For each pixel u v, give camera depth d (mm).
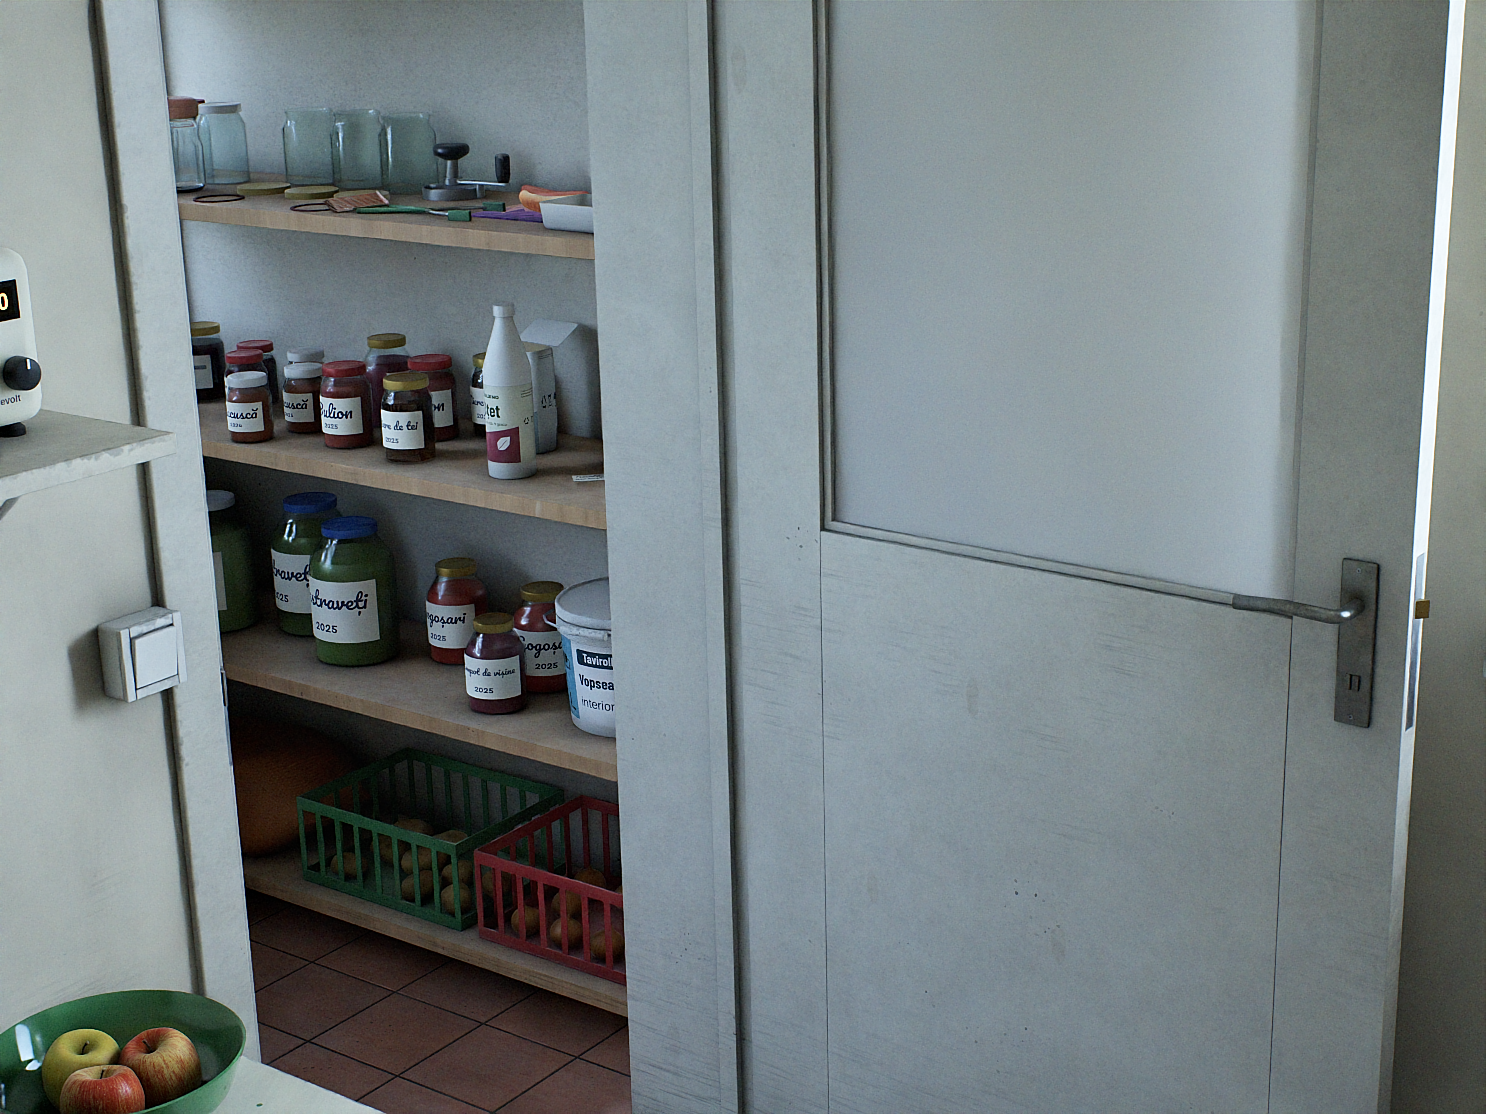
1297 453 2392
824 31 2632
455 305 3856
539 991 3774
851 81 2638
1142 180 2437
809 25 2633
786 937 3019
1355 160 2265
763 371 2803
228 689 4488
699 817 3125
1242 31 2325
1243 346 2411
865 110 2636
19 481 1726
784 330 2767
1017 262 2559
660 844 3182
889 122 2619
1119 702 2599
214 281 4205
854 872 2915
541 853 4074
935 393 2673
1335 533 2379
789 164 2700
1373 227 2271
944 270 2622
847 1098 3023
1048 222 2521
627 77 2874
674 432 2977
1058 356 2556
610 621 3437
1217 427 2454
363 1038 3635
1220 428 2452
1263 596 2470
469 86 3713
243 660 3912
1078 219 2497
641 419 3005
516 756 4049
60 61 1959
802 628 2868
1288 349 2380
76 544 2052
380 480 3554
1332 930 2500
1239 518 2465
